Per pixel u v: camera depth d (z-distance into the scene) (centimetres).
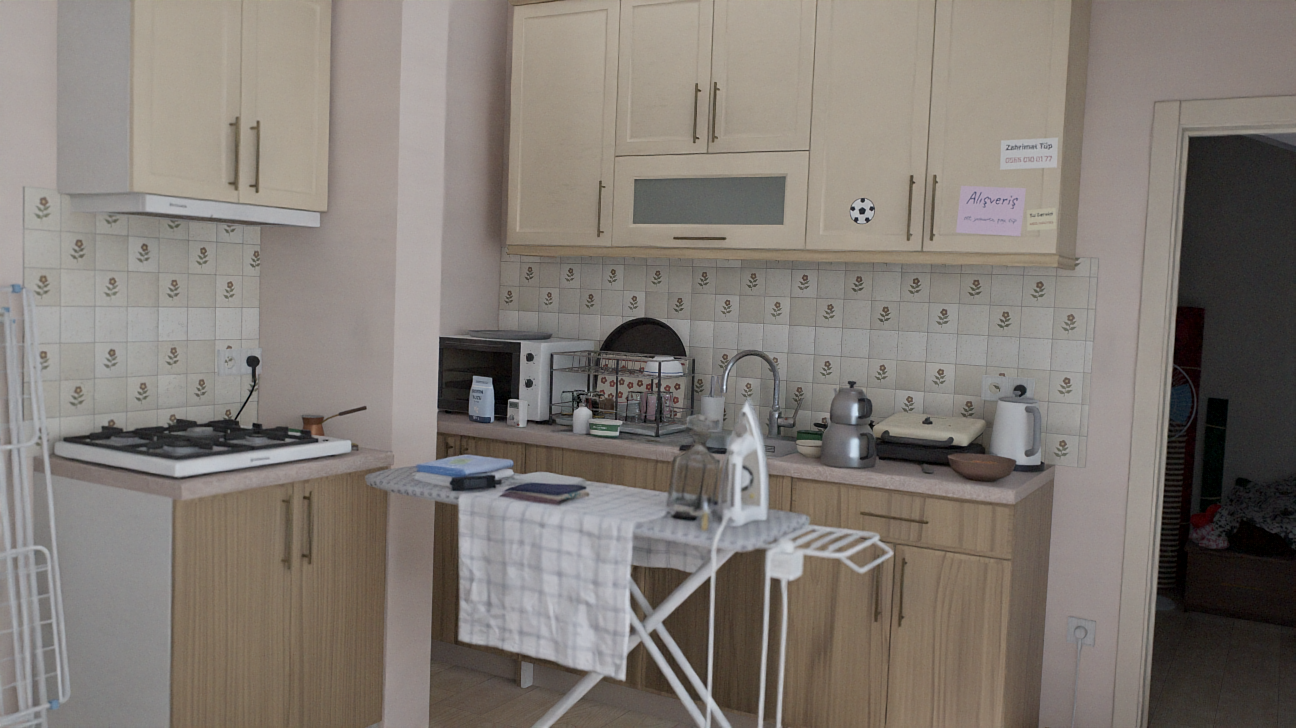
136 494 275.7
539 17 412.1
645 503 280.5
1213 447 576.9
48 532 294.8
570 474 380.9
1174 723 387.1
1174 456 566.3
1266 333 574.6
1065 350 353.3
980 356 366.7
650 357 426.6
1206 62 330.9
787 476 340.8
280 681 300.4
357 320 336.8
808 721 340.1
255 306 356.3
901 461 350.7
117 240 313.2
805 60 360.2
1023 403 339.4
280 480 293.1
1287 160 567.1
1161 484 348.2
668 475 361.6
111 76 284.0
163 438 291.3
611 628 258.6
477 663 412.6
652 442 369.8
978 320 366.5
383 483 297.8
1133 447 343.4
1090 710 354.1
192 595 274.0
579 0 402.6
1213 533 522.2
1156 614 525.1
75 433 306.2
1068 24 319.8
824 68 357.1
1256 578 512.9
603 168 400.2
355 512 320.6
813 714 339.2
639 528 254.8
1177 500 568.3
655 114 388.8
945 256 341.7
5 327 284.6
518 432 388.8
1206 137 585.1
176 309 331.2
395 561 336.5
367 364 335.4
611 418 401.5
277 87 318.9
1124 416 345.8
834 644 334.9
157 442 280.6
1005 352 362.6
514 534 271.1
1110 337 347.0
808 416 397.8
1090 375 349.9
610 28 396.5
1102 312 347.9
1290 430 570.8
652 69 388.7
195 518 273.4
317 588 309.7
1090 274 348.8
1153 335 339.4
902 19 343.9
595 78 400.6
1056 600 358.0
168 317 329.1
